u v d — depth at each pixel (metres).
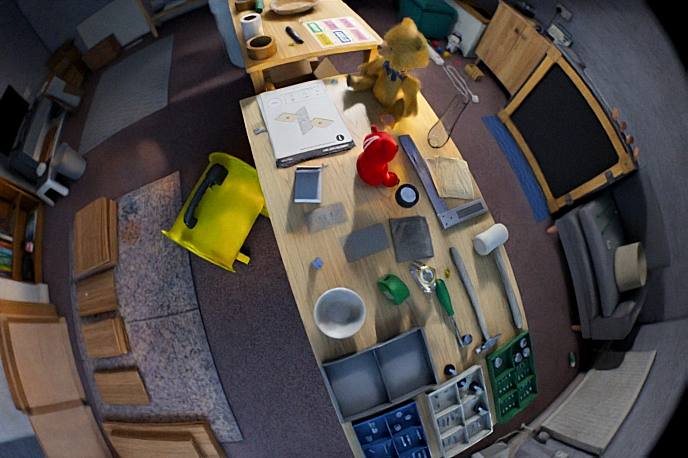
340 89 0.736
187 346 1.097
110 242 1.186
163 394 1.010
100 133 1.510
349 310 0.552
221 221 0.906
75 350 1.039
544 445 0.619
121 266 1.206
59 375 0.836
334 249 0.596
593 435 0.332
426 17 1.487
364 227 0.610
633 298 0.578
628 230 0.732
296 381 1.066
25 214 1.198
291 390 1.053
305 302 0.562
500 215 1.288
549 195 1.252
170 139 1.446
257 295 1.182
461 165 0.647
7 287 0.707
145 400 0.964
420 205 0.625
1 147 0.758
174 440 0.852
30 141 1.053
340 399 0.496
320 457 0.937
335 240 0.601
